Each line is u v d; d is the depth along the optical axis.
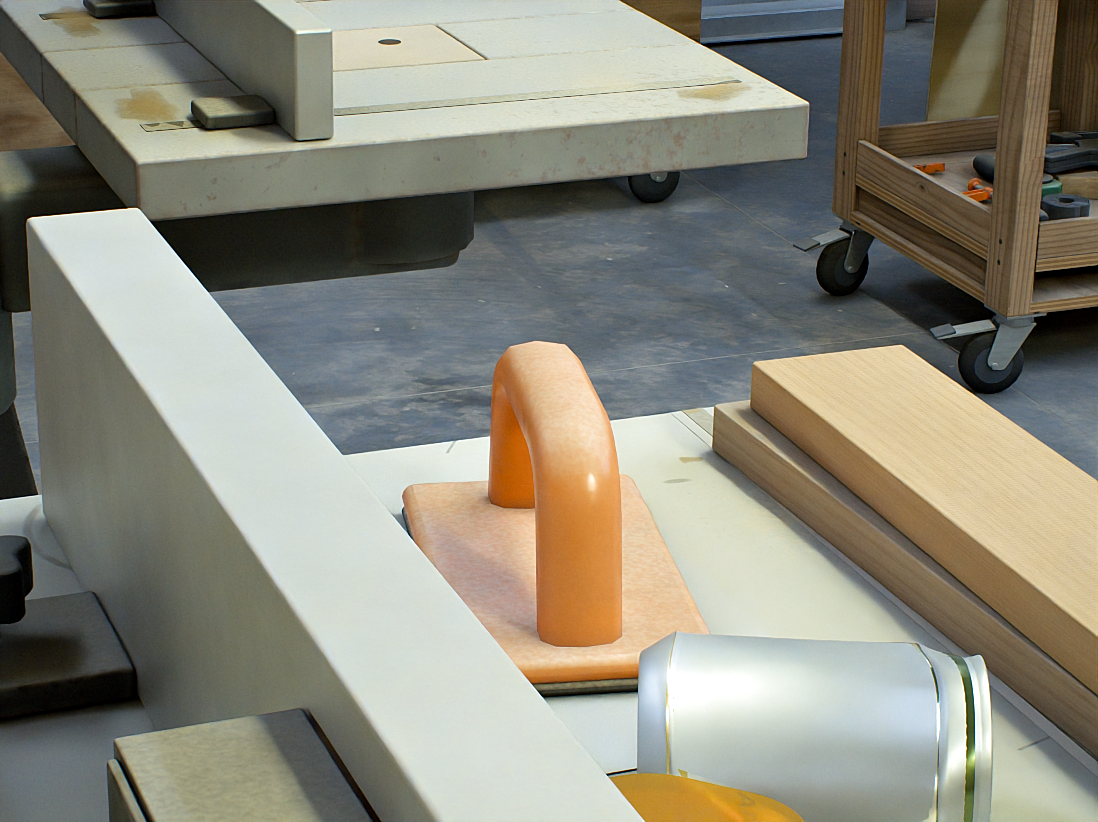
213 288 1.285
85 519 0.853
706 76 1.263
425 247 1.308
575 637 0.817
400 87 1.234
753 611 0.872
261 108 1.163
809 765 0.697
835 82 5.210
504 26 1.355
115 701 0.805
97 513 0.831
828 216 4.362
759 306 3.927
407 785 0.539
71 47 1.297
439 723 0.560
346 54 1.293
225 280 1.285
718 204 4.416
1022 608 0.813
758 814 0.695
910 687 0.710
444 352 3.718
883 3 3.806
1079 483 0.880
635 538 0.896
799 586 0.890
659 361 3.698
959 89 4.078
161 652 0.762
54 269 0.852
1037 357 3.739
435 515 0.912
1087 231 3.524
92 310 0.805
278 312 3.867
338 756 0.614
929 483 0.878
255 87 1.192
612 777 0.766
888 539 0.883
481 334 3.791
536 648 0.817
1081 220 3.515
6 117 3.930
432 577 0.628
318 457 0.697
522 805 0.528
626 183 4.524
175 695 0.750
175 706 0.752
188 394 0.739
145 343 0.778
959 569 0.849
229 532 0.662
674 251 4.171
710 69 1.277
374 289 3.972
